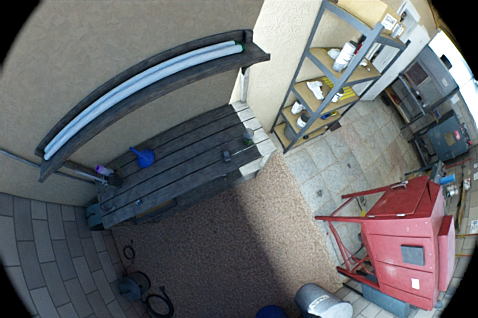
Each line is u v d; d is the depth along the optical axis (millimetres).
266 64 853
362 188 1779
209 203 1728
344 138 2015
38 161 435
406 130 2176
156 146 963
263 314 1187
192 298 1364
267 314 1160
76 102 425
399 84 2026
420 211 410
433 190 403
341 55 616
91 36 257
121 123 725
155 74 477
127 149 956
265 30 597
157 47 470
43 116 320
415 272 357
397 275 511
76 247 876
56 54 199
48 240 573
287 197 1758
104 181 834
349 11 379
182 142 972
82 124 431
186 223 1651
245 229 1646
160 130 987
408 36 660
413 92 1521
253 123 1018
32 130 301
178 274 1457
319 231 1626
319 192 1770
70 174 742
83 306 530
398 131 2145
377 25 291
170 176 903
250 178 1688
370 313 666
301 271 1477
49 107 322
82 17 174
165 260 1503
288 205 1728
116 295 999
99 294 801
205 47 521
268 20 540
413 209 464
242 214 1696
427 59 934
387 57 1185
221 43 531
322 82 1180
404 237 484
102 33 278
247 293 1402
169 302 1294
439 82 902
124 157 938
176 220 1661
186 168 920
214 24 484
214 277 1465
